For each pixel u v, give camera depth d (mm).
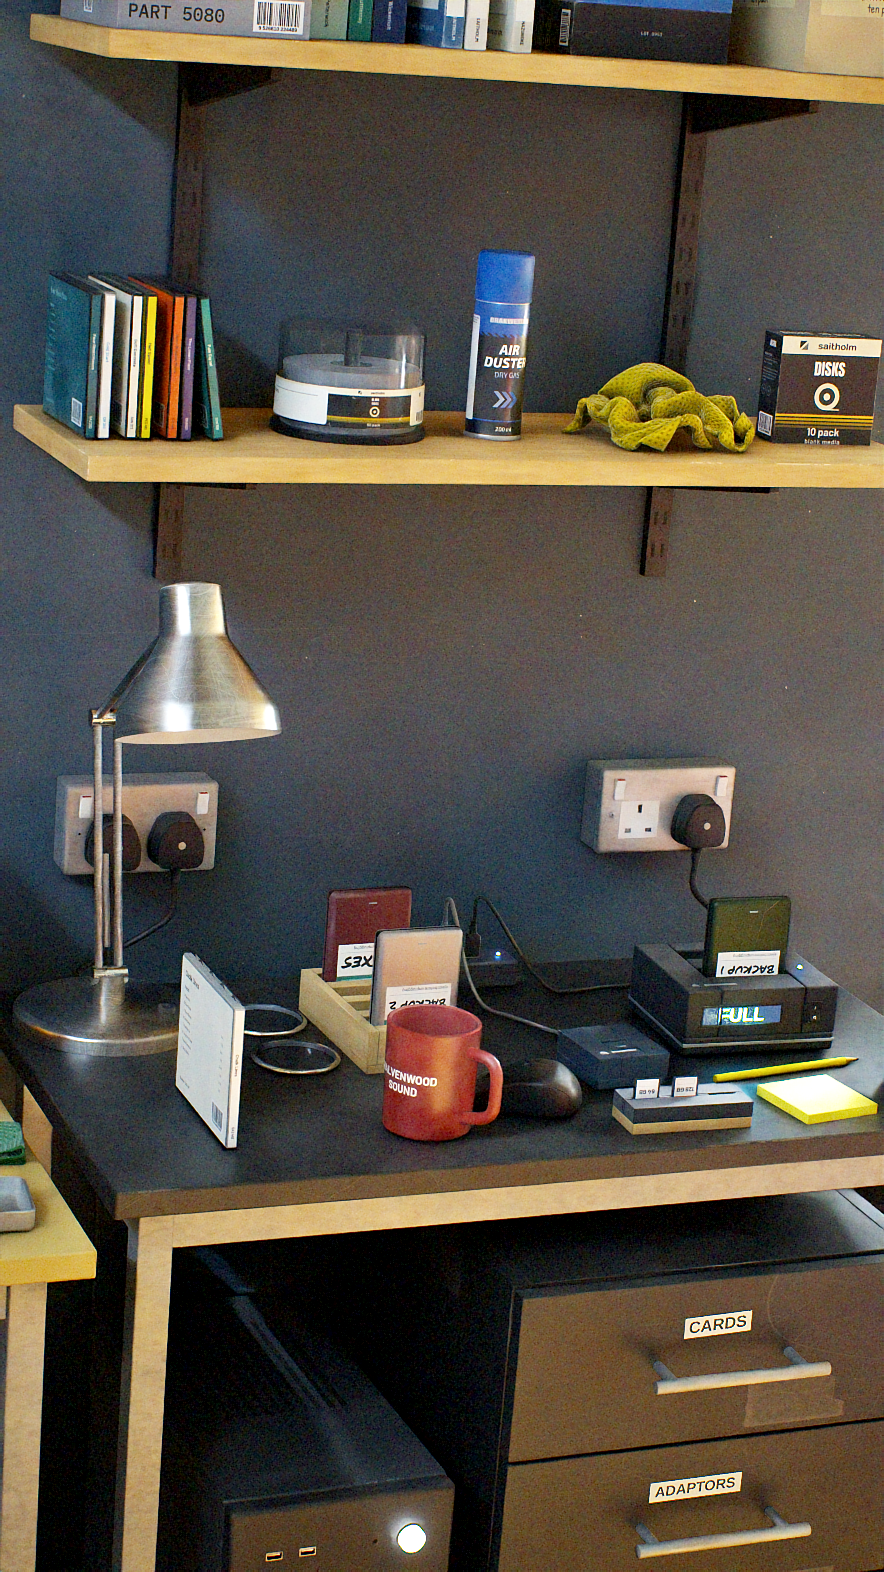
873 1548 2789
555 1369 2606
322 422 2628
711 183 2907
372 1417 2713
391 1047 2536
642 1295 2618
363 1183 2470
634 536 2981
